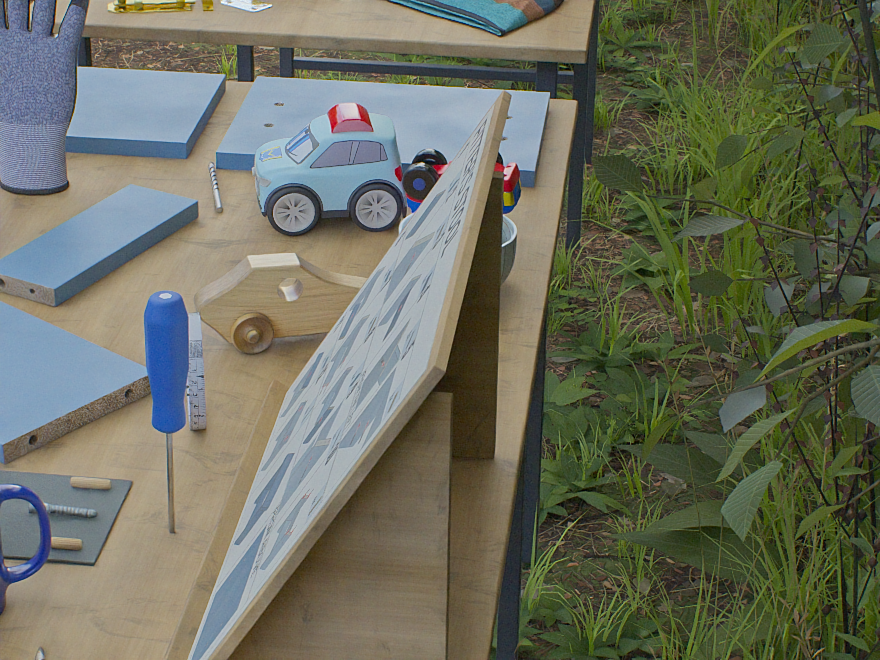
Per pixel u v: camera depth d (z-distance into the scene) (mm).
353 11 2637
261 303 1827
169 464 1560
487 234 1603
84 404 1718
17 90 2087
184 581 1530
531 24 2605
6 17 2071
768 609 2709
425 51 2550
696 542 2853
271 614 1363
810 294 2478
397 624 1356
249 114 2279
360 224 2053
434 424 1288
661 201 3994
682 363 3466
